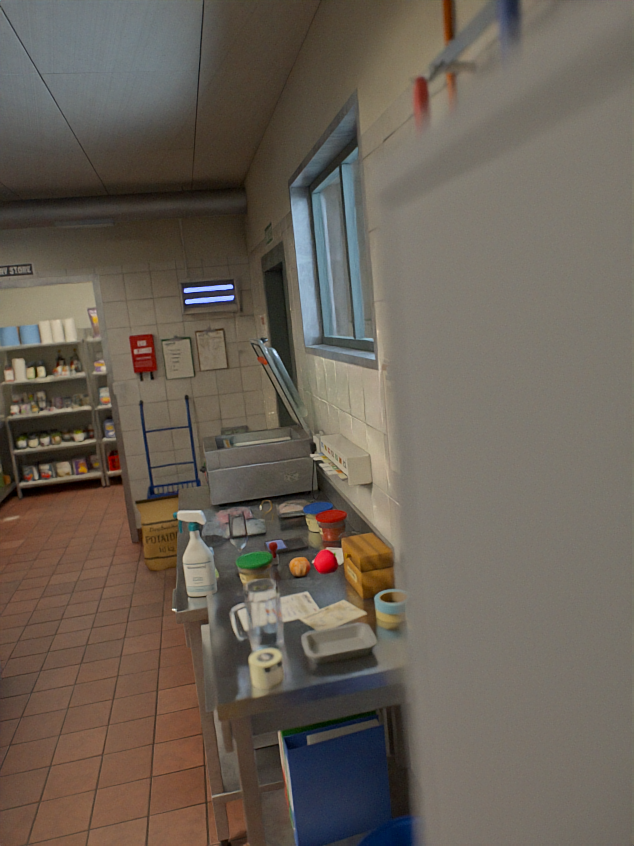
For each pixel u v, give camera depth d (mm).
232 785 2131
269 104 3094
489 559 277
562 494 214
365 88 1776
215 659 1564
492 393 254
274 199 3520
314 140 2438
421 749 417
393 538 2074
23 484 7038
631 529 181
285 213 3243
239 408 5341
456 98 252
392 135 1618
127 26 2154
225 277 5045
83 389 7444
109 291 4995
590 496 198
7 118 2940
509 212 224
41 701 3129
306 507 2578
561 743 236
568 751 231
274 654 1457
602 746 209
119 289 5008
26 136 3228
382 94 1650
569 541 213
